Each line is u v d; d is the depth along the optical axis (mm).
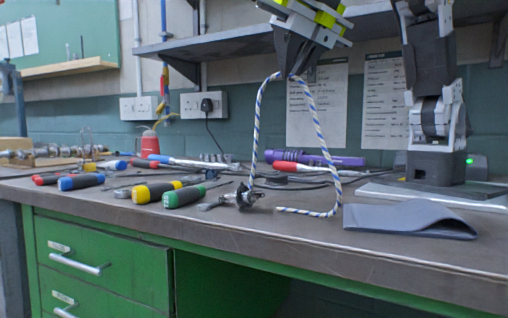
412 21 561
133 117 1471
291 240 393
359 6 737
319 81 1058
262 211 508
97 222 667
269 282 969
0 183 775
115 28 1484
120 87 1557
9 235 941
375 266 345
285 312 1230
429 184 600
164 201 520
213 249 515
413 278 327
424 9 514
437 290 318
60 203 651
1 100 2173
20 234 1014
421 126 597
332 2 391
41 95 1921
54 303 788
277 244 404
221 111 1220
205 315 676
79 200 617
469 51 850
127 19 1479
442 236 379
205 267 666
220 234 449
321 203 555
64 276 749
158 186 578
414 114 598
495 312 296
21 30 1888
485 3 683
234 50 1074
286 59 418
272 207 531
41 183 729
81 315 731
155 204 557
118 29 1495
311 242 379
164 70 1338
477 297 302
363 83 991
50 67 1616
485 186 585
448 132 574
